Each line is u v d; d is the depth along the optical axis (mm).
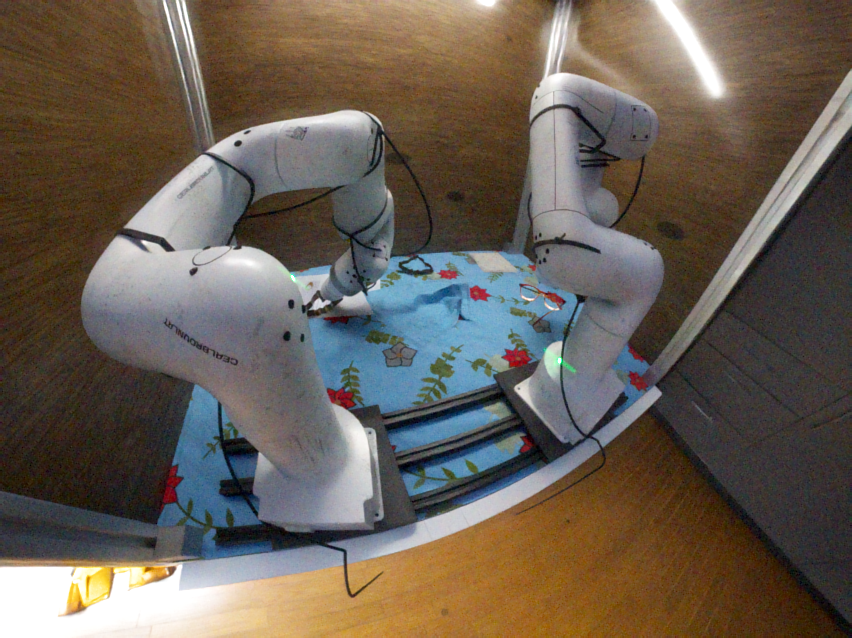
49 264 110
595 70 394
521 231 860
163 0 165
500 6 357
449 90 498
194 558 159
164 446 229
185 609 401
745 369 683
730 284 274
